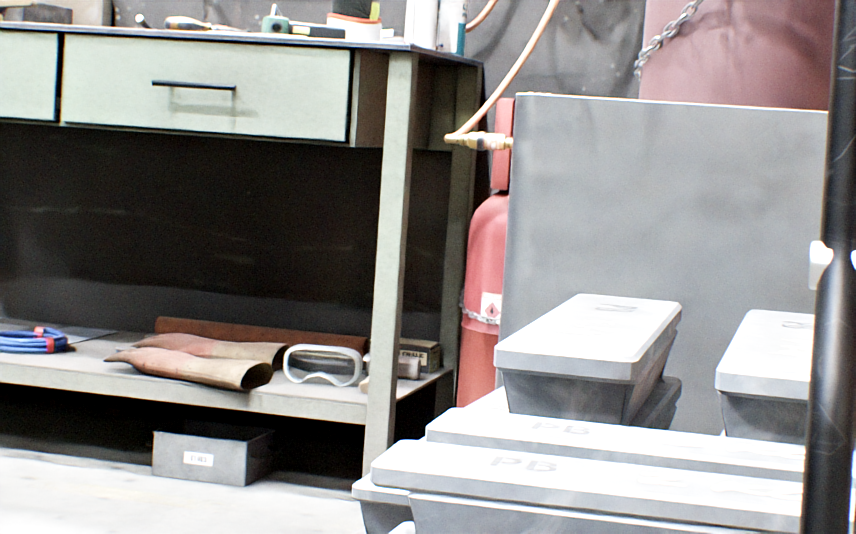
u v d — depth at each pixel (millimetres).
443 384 3507
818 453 361
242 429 3296
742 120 999
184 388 3091
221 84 2967
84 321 3781
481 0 3484
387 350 2975
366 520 673
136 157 3719
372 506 670
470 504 522
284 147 3623
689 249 1012
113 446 3434
